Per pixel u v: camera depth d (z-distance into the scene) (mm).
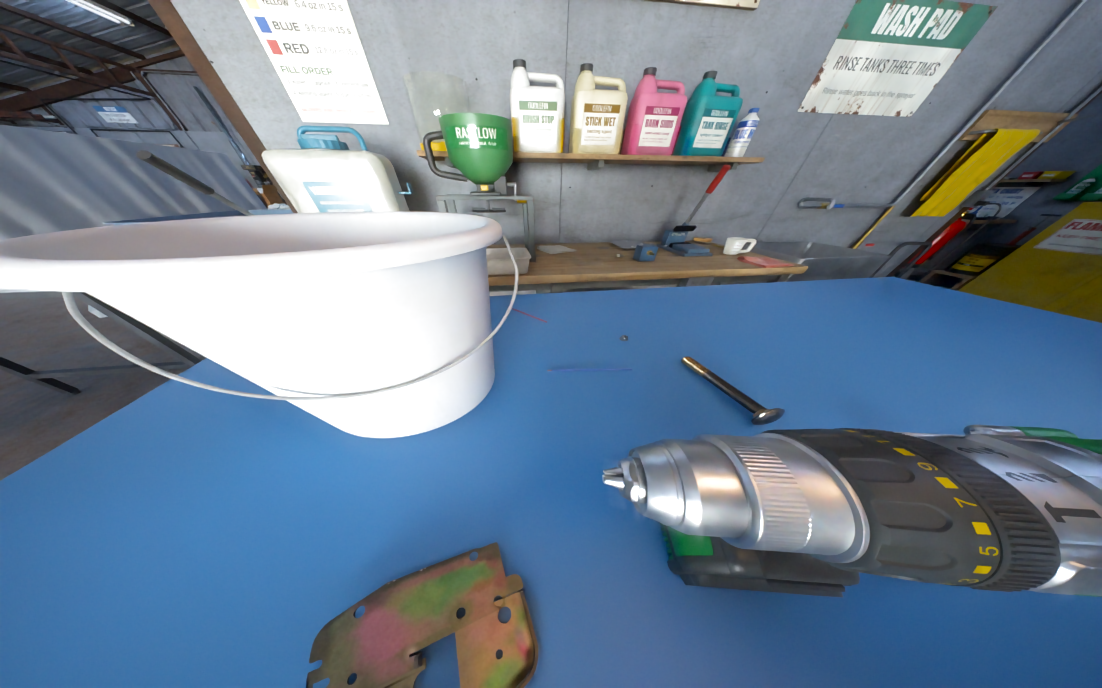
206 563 205
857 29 956
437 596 183
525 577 198
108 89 5020
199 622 177
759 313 621
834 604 186
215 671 159
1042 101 1211
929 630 175
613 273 921
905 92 1117
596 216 1341
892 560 69
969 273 2798
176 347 1331
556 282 917
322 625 176
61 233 166
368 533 223
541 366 433
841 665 162
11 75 4539
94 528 225
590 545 216
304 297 141
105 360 1735
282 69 853
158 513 236
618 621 178
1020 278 2445
